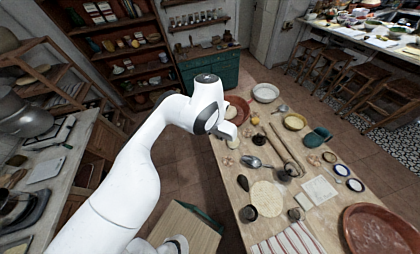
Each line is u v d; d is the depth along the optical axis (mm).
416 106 1504
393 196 1390
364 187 741
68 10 1378
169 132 2195
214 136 1085
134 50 1740
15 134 958
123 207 201
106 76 1914
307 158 887
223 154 980
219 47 2014
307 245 627
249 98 1328
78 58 1866
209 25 2036
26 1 1371
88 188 1172
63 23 1430
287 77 2819
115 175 227
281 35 2561
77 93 1464
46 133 1121
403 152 1654
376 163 1604
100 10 1569
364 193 752
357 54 1935
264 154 950
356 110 1944
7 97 861
